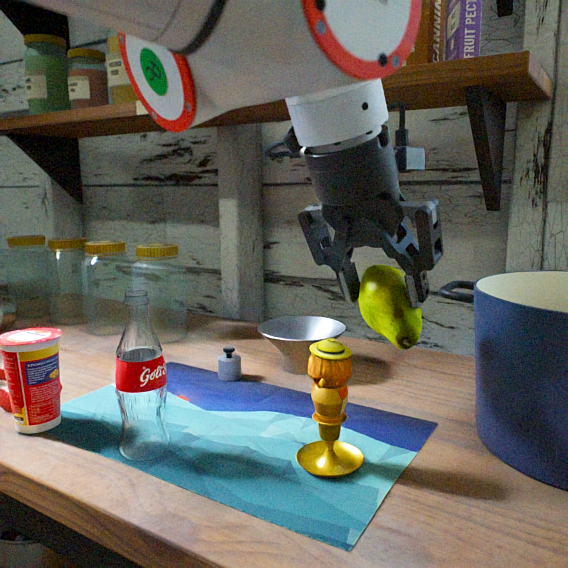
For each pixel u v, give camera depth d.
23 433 0.608
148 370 0.522
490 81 0.613
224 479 0.508
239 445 0.573
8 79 1.577
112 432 0.606
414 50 0.700
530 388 0.485
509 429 0.515
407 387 0.732
